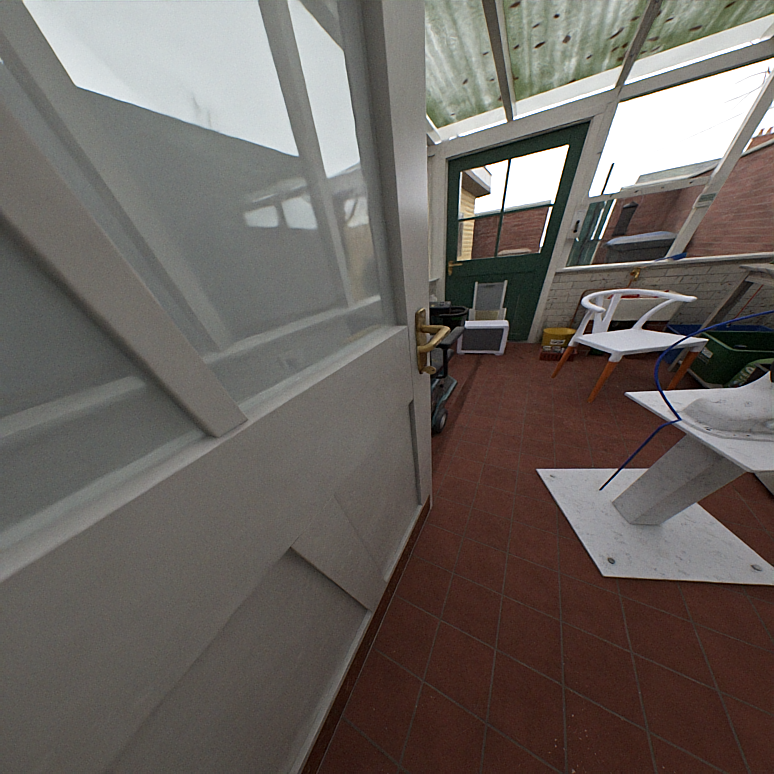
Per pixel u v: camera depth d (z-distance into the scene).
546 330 2.460
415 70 0.271
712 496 0.996
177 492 0.157
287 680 0.360
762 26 1.255
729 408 0.554
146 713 0.173
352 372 0.299
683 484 0.724
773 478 0.961
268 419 0.206
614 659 0.645
